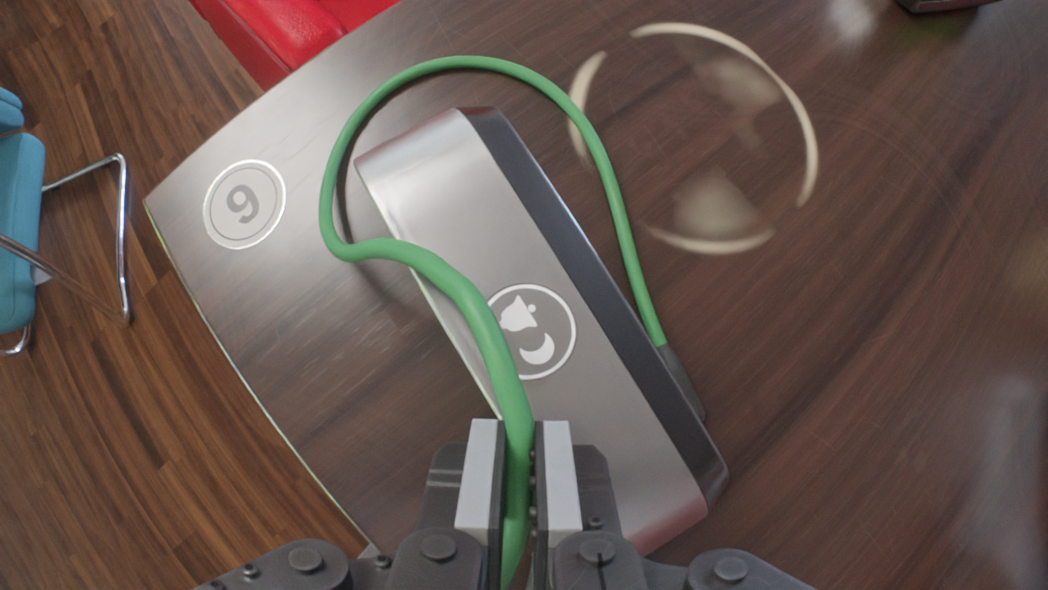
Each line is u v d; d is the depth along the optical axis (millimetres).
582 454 107
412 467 207
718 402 219
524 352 144
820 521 210
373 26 246
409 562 70
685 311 226
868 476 215
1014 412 226
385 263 222
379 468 206
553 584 71
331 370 212
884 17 275
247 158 228
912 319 232
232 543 1117
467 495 88
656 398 144
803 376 223
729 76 251
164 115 1336
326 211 205
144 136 1319
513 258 149
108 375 1174
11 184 791
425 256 129
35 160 845
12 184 791
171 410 1175
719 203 237
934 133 258
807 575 204
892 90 261
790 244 235
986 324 235
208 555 1102
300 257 221
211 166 227
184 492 1133
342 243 178
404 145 156
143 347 1200
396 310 219
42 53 1366
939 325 233
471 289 118
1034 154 265
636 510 137
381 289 220
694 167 240
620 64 248
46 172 1276
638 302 219
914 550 207
